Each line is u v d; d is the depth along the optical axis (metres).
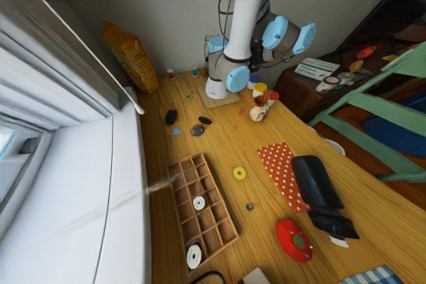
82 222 0.256
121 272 0.221
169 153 0.447
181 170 0.387
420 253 0.332
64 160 0.336
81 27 0.485
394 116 0.539
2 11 0.242
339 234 0.284
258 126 0.515
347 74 0.880
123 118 0.397
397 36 1.163
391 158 0.565
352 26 1.078
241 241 0.318
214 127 0.512
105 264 0.227
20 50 0.263
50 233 0.262
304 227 0.336
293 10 0.769
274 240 0.321
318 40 1.029
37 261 0.246
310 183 0.324
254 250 0.311
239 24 0.305
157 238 0.322
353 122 1.455
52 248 0.252
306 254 0.285
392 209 0.369
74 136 0.374
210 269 0.295
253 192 0.376
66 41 0.334
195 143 0.470
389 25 1.005
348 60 1.097
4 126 0.318
